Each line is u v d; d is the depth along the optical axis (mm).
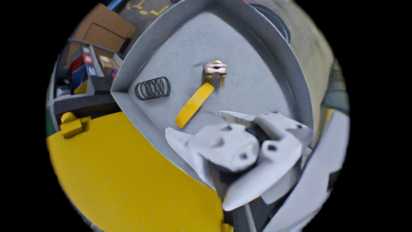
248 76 177
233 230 140
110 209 52
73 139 60
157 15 499
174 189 216
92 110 132
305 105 129
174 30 155
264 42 130
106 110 190
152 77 204
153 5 417
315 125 633
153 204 134
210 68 150
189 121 232
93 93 135
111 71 487
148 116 242
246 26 127
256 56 156
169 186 213
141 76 205
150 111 236
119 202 80
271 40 107
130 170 159
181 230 106
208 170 50
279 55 122
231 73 181
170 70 195
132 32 554
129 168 161
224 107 210
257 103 195
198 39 161
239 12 96
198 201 234
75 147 59
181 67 190
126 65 146
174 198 189
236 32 141
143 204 117
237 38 147
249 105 199
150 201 135
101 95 164
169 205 159
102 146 130
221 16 127
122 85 185
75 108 71
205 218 180
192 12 121
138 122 195
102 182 80
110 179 101
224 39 154
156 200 148
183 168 211
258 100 192
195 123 232
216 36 153
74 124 67
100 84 157
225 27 140
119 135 195
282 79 160
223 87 167
